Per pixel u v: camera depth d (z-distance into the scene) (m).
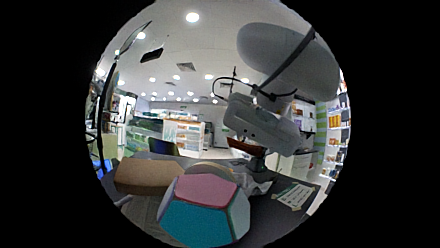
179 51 1.883
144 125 1.841
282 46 0.056
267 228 0.073
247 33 0.069
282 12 0.434
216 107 7.245
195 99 6.266
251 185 0.269
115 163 1.169
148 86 4.072
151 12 0.472
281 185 0.240
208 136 5.255
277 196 0.181
